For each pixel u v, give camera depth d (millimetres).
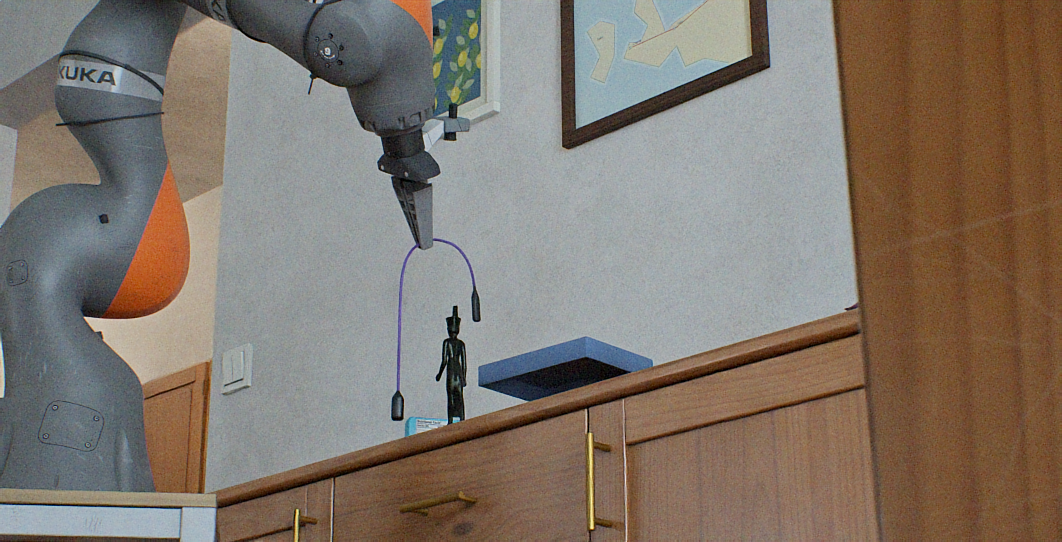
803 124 2481
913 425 314
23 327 2187
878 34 340
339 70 2069
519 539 2067
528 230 2838
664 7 2730
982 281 311
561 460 2049
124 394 2193
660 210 2639
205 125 6613
